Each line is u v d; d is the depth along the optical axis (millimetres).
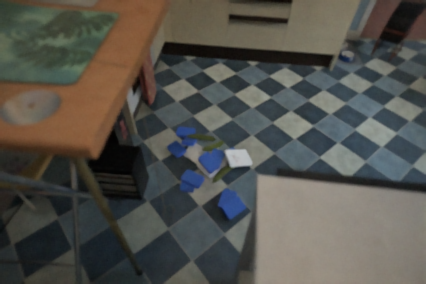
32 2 949
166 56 2440
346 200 643
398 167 1698
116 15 904
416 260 559
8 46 752
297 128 1895
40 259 1272
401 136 1878
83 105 619
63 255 1285
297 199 640
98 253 1296
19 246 1309
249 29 2168
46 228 1368
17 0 948
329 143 1811
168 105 2008
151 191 1524
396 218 617
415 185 682
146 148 1729
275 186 661
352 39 2740
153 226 1391
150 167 1632
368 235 588
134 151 1358
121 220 1407
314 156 1733
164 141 1773
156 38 2068
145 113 1942
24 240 1327
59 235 1346
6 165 798
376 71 2394
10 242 1321
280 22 2081
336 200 642
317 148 1779
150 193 1516
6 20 842
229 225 1408
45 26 836
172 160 1672
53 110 603
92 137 556
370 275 535
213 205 1479
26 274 1232
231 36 2224
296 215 613
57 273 1234
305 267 540
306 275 531
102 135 588
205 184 1565
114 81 681
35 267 1250
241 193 1535
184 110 1978
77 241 1095
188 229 1386
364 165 1699
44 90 647
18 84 660
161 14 962
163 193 1518
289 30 2146
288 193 650
